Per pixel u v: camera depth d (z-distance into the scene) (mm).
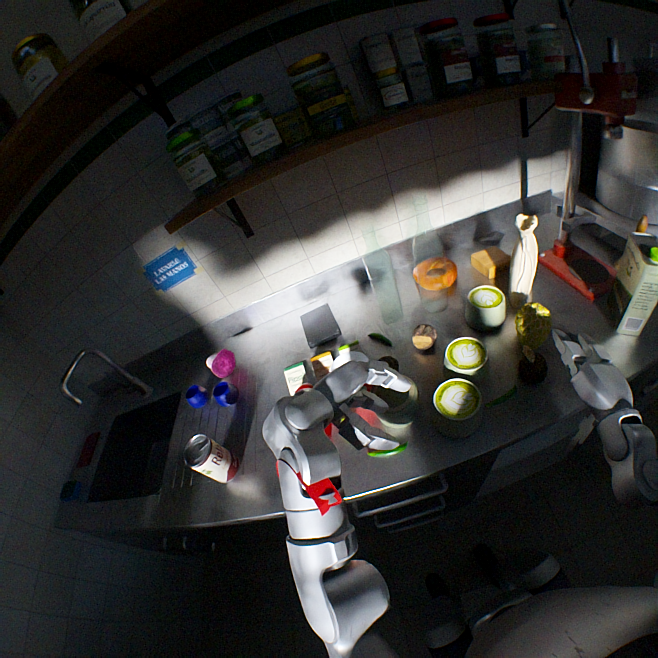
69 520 628
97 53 231
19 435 670
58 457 790
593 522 695
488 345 532
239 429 648
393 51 408
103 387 1046
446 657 302
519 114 535
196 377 873
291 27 394
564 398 387
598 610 108
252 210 682
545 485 894
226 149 511
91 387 1037
